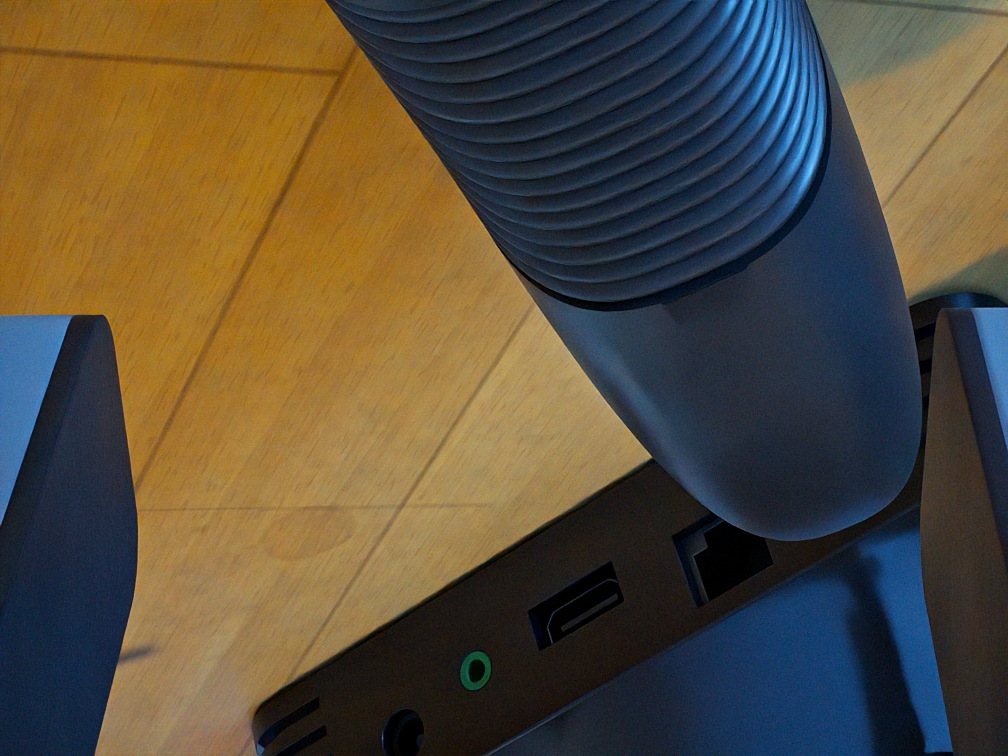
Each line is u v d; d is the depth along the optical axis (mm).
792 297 234
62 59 256
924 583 161
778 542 345
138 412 316
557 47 209
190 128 271
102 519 153
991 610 134
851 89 299
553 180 221
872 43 292
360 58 269
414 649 379
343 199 290
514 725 363
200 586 359
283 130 276
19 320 152
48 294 290
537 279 235
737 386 239
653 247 227
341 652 389
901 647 373
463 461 349
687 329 234
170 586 357
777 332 236
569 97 213
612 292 231
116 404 158
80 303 293
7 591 129
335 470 342
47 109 262
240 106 270
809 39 232
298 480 341
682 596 352
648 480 362
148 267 291
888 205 323
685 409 241
